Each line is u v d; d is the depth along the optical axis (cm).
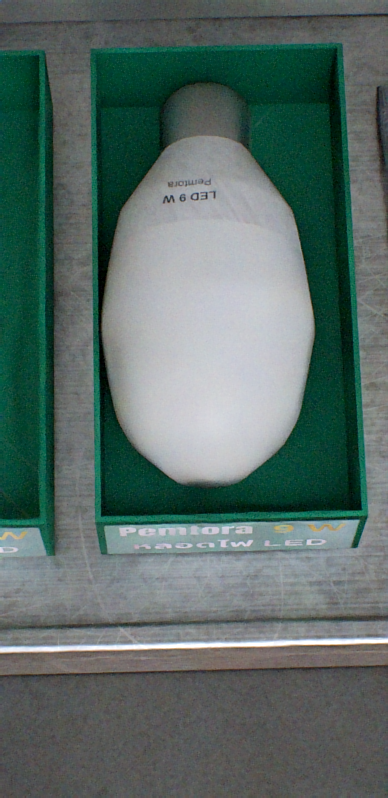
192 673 166.6
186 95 55.5
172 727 165.2
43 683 166.4
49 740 164.9
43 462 51.9
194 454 50.8
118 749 164.6
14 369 56.3
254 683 166.3
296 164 58.3
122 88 57.7
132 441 52.2
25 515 55.0
